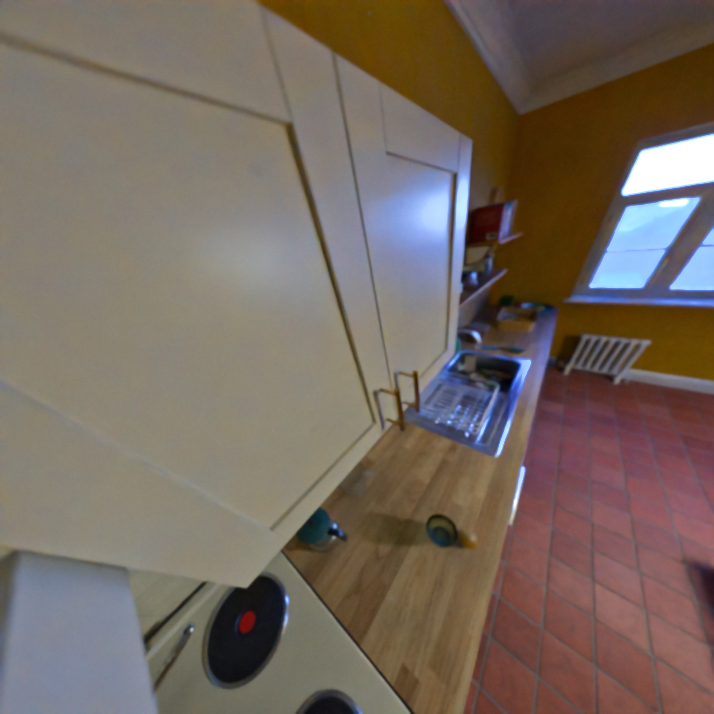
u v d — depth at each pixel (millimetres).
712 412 1726
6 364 119
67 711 109
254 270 203
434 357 663
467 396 1190
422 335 545
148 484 179
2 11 91
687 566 1028
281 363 253
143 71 122
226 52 144
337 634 516
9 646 112
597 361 2129
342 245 263
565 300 2046
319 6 453
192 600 583
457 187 448
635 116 1327
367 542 668
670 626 890
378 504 760
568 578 1042
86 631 141
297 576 617
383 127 261
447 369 1455
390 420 495
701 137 1329
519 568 1092
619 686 792
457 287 619
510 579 1063
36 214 114
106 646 142
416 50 681
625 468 1443
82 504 152
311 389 302
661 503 1253
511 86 1255
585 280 2009
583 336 2071
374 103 241
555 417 1876
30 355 124
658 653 840
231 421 227
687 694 764
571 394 2087
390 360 437
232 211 177
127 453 164
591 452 1566
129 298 147
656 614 920
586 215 1677
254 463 264
